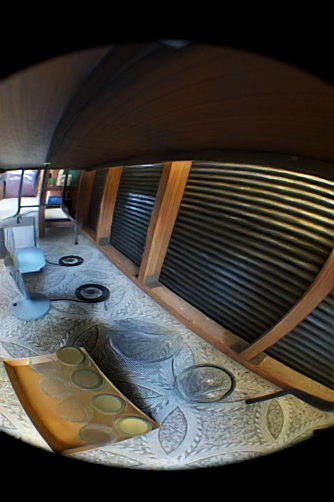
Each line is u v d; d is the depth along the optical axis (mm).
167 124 191
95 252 1166
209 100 92
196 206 622
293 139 127
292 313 319
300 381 265
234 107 96
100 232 1184
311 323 337
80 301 655
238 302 545
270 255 445
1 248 382
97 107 120
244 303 528
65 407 173
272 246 436
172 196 629
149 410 231
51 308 571
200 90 72
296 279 387
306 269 359
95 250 1198
